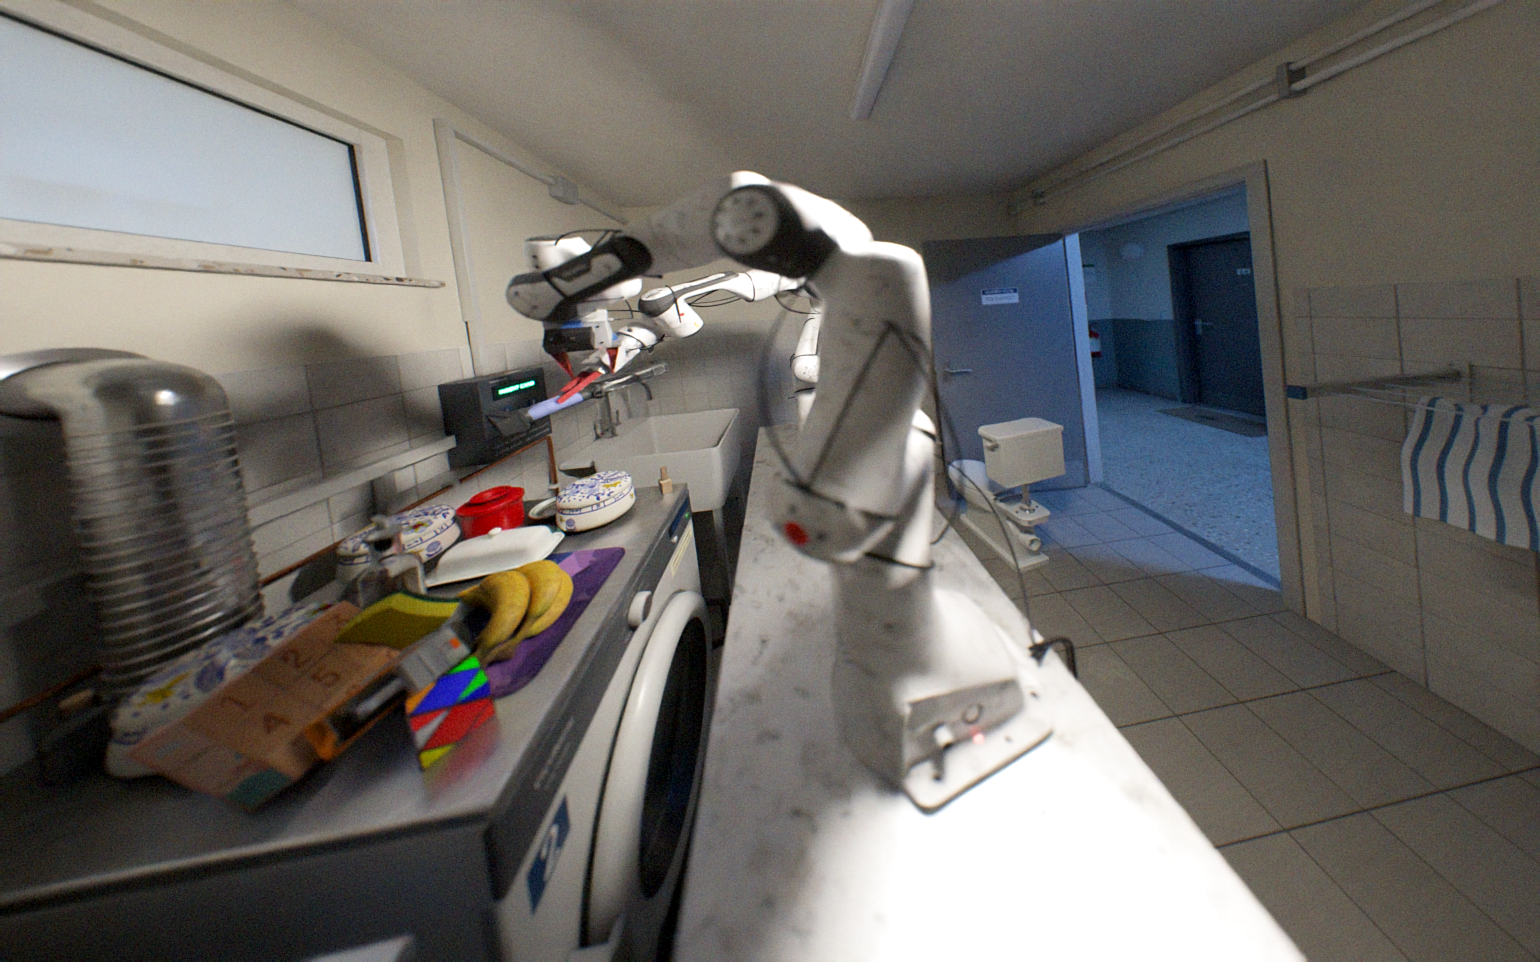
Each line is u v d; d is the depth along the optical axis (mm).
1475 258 799
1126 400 3521
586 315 619
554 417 1303
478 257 1072
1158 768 817
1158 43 995
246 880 292
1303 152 1037
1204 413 3014
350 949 243
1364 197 940
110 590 407
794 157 1567
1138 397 3591
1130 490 1948
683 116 1191
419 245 902
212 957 290
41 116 482
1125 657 1068
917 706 299
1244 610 1193
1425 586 916
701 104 1131
